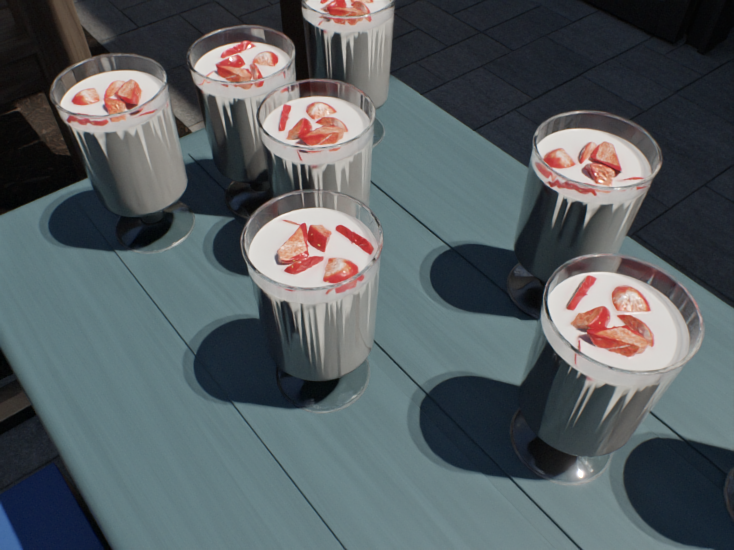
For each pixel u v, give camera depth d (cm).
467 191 52.5
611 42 144.9
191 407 40.7
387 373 42.2
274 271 32.9
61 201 52.2
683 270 103.6
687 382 41.5
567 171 37.5
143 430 39.8
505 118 128.0
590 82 135.5
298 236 33.8
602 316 30.4
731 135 124.6
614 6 149.2
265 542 35.6
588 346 30.0
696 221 110.4
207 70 44.0
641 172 37.5
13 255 48.6
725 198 113.9
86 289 46.6
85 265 48.0
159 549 35.4
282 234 34.5
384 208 51.3
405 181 53.3
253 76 43.2
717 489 37.2
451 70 138.3
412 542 35.4
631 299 31.3
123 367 42.5
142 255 48.3
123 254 48.4
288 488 37.5
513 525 35.9
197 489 37.4
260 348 43.2
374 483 37.4
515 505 36.8
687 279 47.2
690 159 120.3
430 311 45.1
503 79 136.2
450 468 38.0
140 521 36.3
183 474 38.0
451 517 36.2
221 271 47.3
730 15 139.1
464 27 148.9
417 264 47.7
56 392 41.4
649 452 38.6
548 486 37.3
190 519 36.4
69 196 52.6
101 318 45.0
